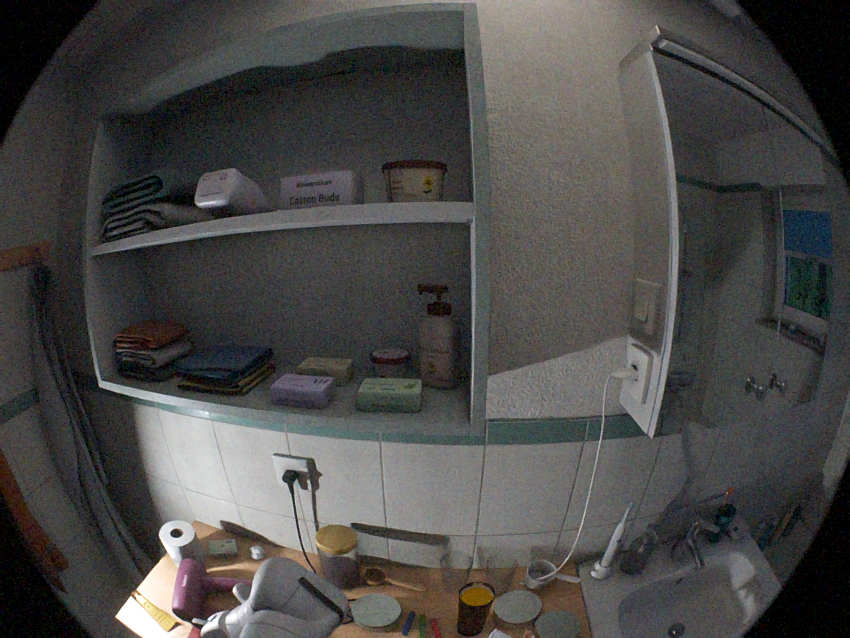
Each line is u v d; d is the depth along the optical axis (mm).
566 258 633
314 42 449
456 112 599
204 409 535
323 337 710
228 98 614
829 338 543
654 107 432
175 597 495
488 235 438
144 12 483
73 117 659
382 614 614
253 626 211
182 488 853
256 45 417
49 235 711
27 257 600
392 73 592
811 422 604
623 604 596
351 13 384
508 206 626
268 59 479
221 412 531
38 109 441
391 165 473
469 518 757
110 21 414
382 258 668
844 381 545
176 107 573
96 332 558
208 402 531
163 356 597
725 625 372
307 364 634
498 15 537
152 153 666
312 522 808
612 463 697
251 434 770
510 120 591
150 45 595
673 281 470
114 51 597
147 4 451
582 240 623
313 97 614
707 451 668
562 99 569
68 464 672
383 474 752
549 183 609
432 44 486
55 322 782
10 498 330
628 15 486
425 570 793
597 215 610
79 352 825
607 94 552
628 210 600
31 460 554
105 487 933
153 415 806
